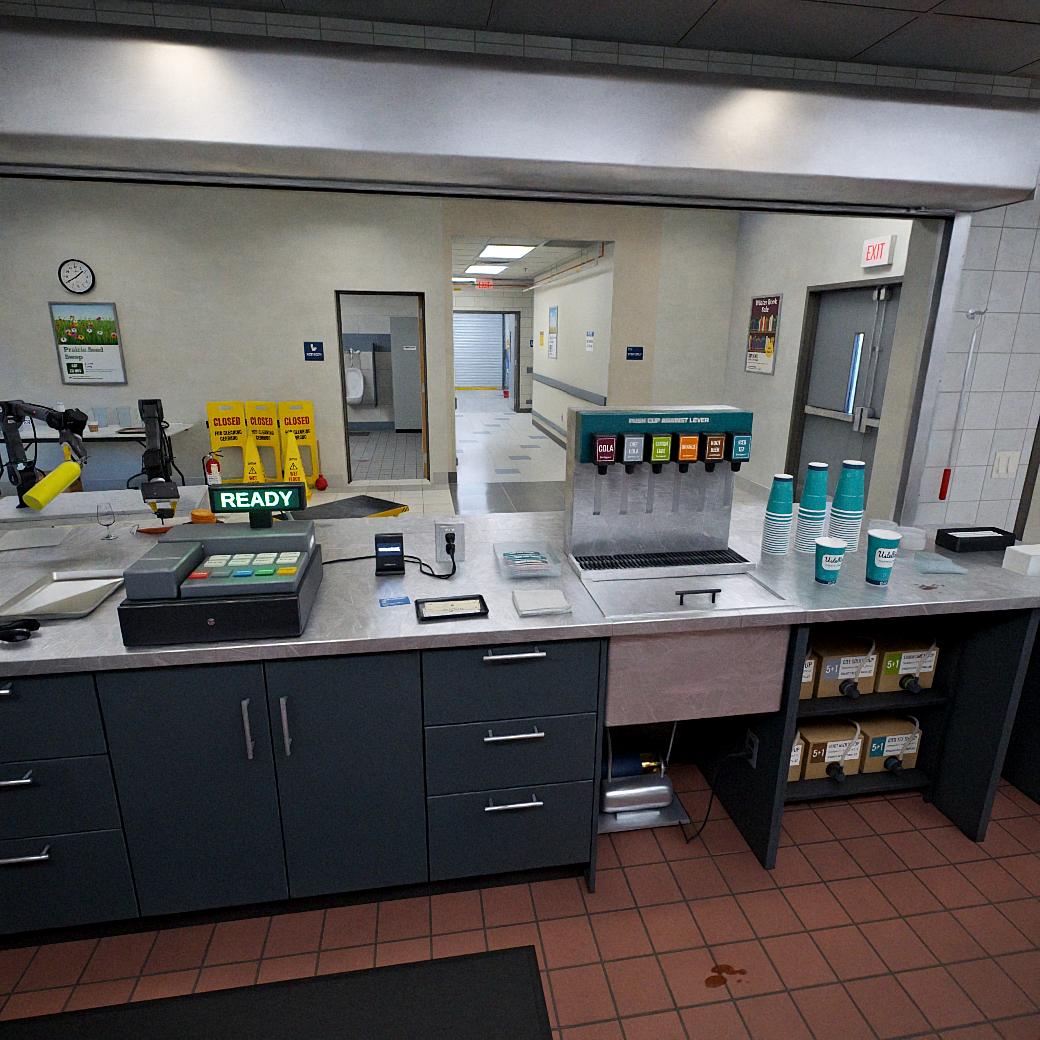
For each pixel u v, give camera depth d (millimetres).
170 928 1915
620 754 2439
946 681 2377
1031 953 1870
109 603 1853
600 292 7768
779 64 2144
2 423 2595
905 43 2040
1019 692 2118
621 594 1968
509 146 1808
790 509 2291
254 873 1830
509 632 1721
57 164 1807
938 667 2412
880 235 5127
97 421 6218
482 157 1805
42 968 1794
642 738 2778
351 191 1992
